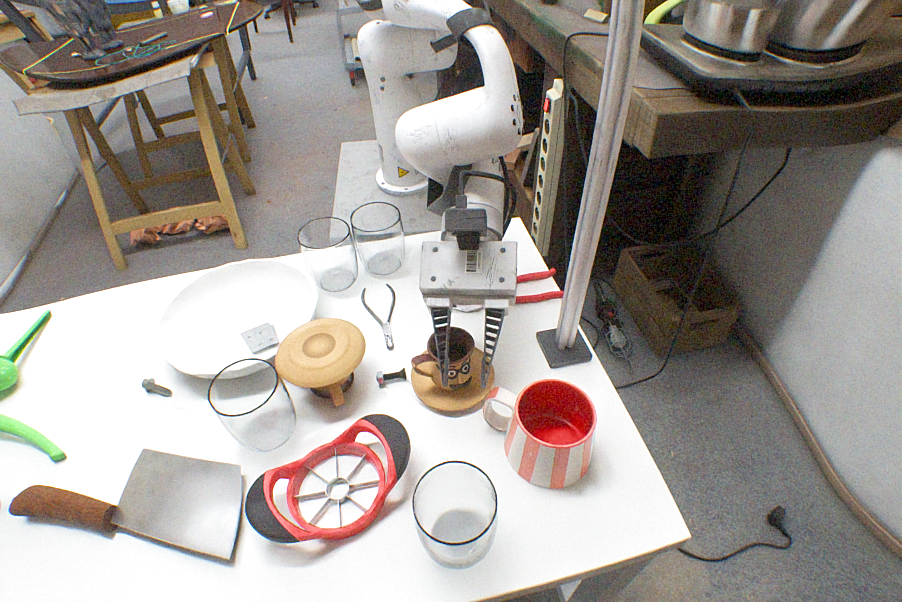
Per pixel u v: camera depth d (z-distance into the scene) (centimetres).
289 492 53.5
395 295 77.2
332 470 57.4
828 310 117.4
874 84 85.2
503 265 54.7
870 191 97.7
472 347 59.4
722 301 151.9
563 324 63.6
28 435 58.1
